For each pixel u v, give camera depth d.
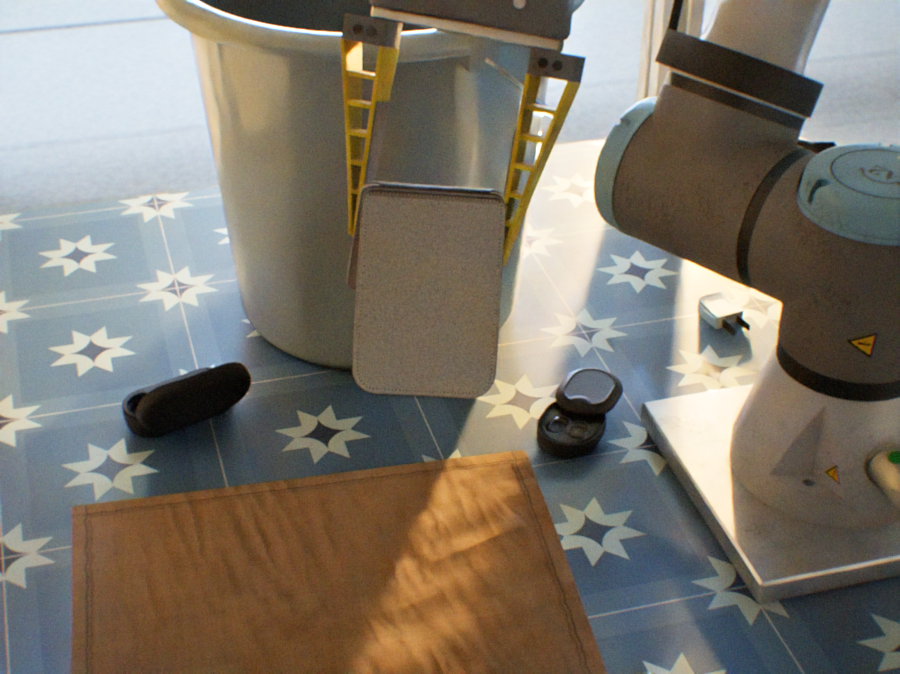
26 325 1.121
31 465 0.984
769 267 0.875
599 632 0.859
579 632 0.858
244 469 0.981
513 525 0.934
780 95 0.890
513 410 1.034
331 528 0.931
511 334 1.112
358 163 0.722
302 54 0.886
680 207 0.906
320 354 1.057
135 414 0.995
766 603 0.879
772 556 0.887
